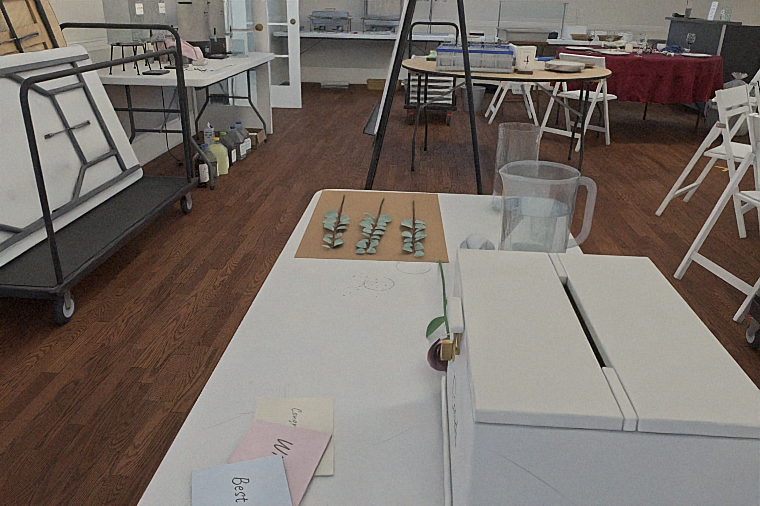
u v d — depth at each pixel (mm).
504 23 8529
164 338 2278
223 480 623
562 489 450
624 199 4021
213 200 3801
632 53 5872
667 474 439
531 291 603
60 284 2219
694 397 446
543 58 4766
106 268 2838
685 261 2837
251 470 636
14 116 2579
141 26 3219
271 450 667
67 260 2407
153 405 1908
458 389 580
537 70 4214
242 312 2478
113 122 3308
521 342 513
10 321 2365
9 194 2436
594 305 578
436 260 1172
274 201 3810
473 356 491
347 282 1075
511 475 448
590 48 6066
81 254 2465
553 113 7024
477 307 569
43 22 3020
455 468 570
